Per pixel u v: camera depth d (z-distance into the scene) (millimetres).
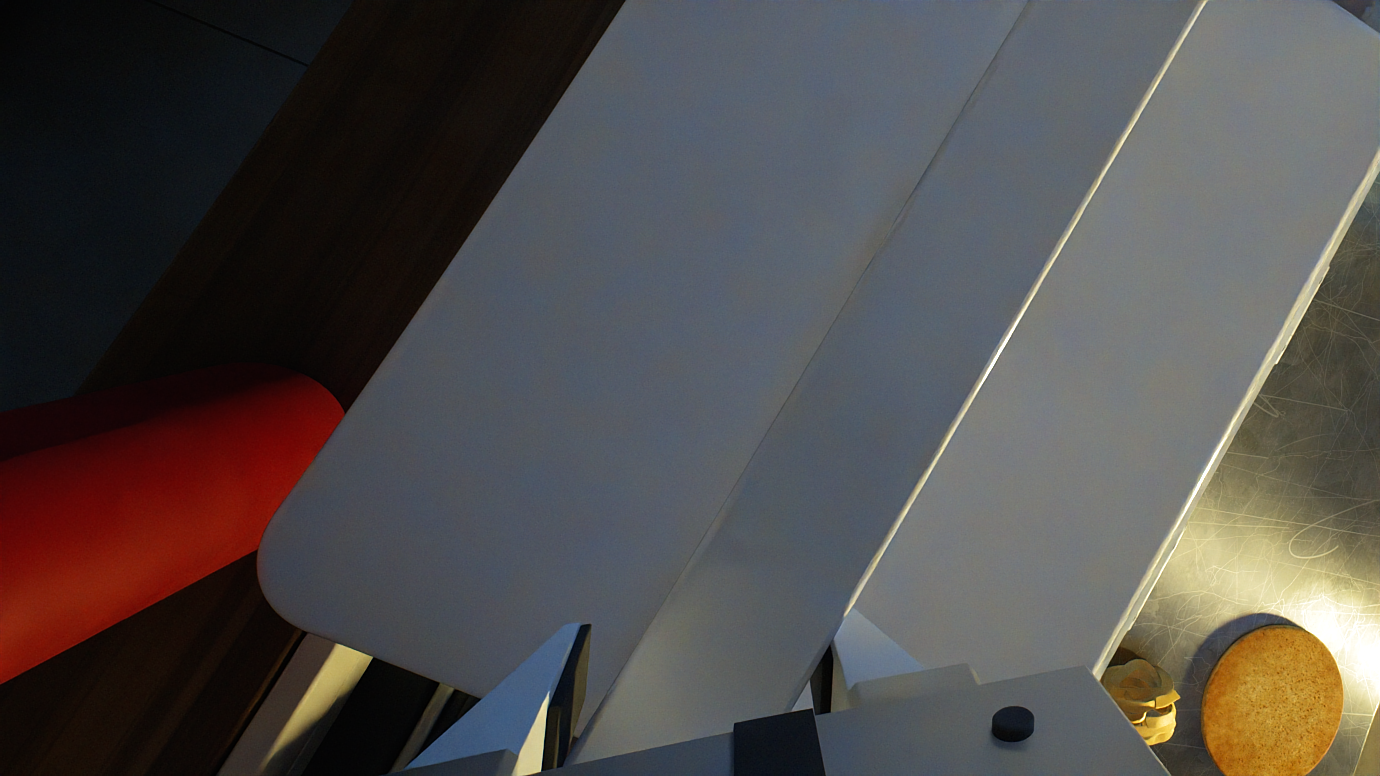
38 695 346
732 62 261
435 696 435
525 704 142
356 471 242
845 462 165
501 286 249
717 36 260
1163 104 287
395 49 389
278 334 371
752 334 262
